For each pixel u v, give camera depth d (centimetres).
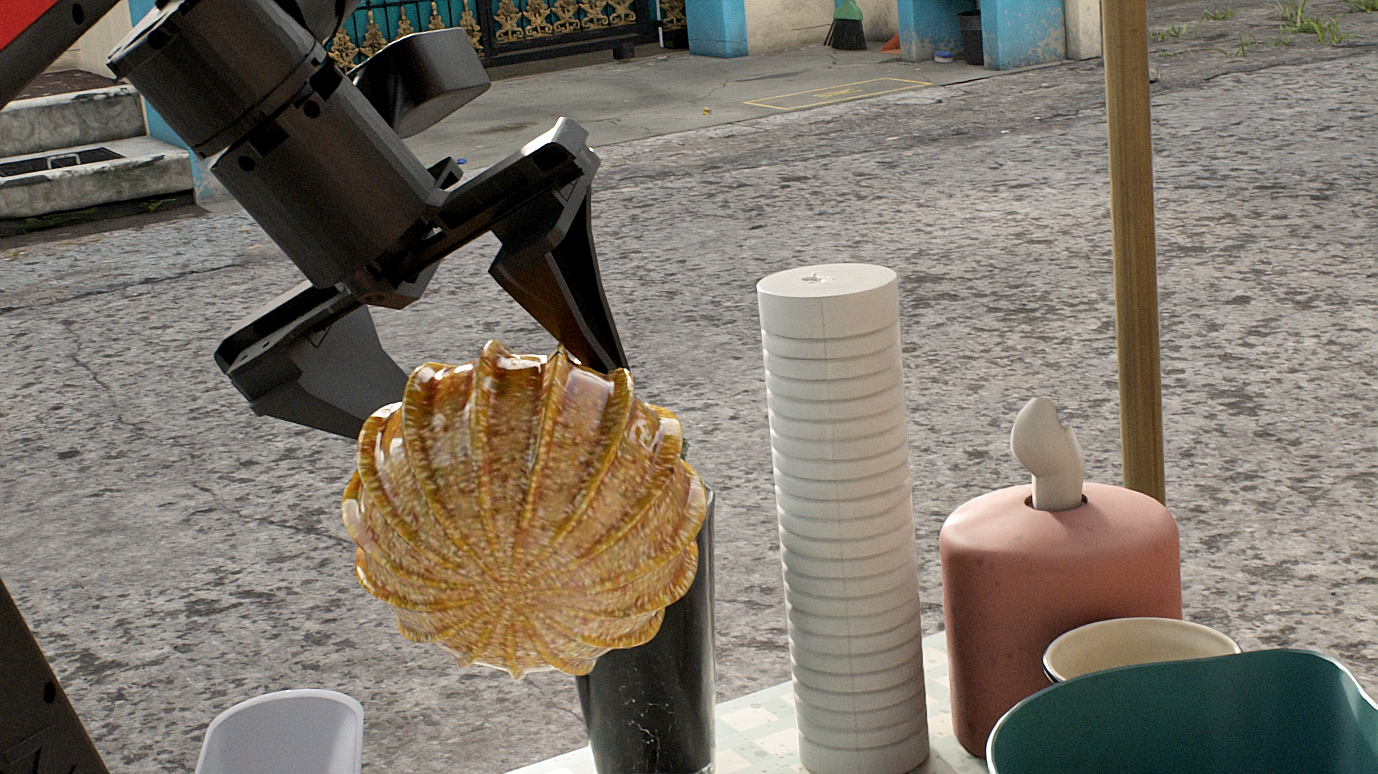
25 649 53.8
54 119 756.8
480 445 65.9
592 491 66.1
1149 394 180.3
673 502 68.8
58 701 55.2
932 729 105.8
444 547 66.6
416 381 68.9
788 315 95.6
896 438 97.8
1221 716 66.8
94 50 826.1
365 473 68.1
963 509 104.2
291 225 69.0
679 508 69.3
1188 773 67.1
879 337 96.0
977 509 103.5
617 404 67.9
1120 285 178.5
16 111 749.8
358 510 69.6
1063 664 93.7
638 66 1003.8
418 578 67.4
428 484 66.3
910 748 101.4
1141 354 179.2
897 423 97.8
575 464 66.3
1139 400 180.4
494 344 69.3
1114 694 66.4
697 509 70.1
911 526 99.9
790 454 97.8
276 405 73.5
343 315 73.8
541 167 68.5
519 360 68.9
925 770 101.5
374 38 955.9
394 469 67.5
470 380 68.1
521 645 68.6
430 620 68.5
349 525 69.3
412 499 66.8
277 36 67.4
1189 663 66.4
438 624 68.4
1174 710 66.7
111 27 790.2
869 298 95.3
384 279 70.5
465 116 887.2
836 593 98.5
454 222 70.9
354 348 75.8
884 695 100.0
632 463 67.4
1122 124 174.3
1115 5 171.9
